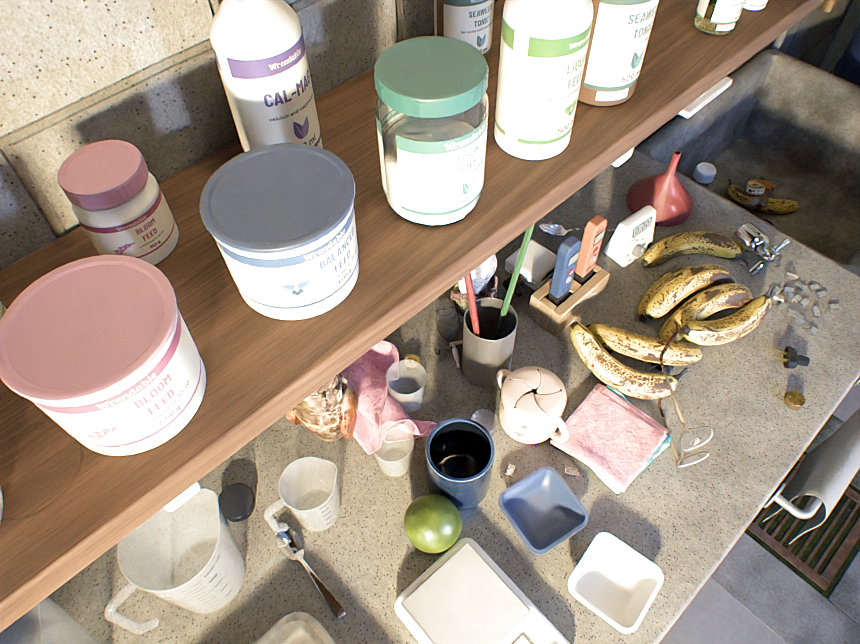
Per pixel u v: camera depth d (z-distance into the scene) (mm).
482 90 480
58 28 474
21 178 520
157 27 527
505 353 909
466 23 655
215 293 527
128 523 428
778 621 1539
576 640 761
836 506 1708
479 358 913
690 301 990
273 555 829
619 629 746
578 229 1148
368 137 642
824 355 991
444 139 552
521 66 541
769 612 1552
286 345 494
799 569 1610
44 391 370
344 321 507
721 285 997
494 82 694
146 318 402
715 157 1729
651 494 866
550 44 517
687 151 1530
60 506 421
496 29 758
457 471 886
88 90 517
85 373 378
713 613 1557
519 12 513
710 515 847
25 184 525
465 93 466
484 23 663
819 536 1662
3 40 453
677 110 691
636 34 600
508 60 548
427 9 730
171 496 445
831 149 1612
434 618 753
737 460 892
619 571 806
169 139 596
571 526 830
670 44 732
